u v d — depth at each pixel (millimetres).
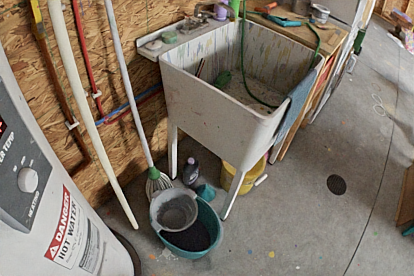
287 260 1215
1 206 232
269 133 826
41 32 566
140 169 1531
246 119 767
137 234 1308
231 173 1310
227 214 1345
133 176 1512
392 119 2017
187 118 1023
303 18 1205
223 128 886
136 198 1455
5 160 245
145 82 1137
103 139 1125
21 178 270
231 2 1097
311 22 1189
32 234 342
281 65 1182
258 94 1262
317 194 1492
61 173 504
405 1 3829
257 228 1351
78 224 529
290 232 1328
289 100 776
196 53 1072
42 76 706
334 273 1131
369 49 3042
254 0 1353
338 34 1142
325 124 1912
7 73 304
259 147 849
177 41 988
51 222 403
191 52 1043
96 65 867
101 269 648
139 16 882
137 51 968
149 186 1322
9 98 246
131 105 980
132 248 1247
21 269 324
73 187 580
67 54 382
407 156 1702
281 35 1088
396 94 2326
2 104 233
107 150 1190
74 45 742
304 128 1865
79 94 453
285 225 1359
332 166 1638
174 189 1193
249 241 1300
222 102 800
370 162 1661
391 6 4255
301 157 1687
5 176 244
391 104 2181
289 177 1579
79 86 443
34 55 640
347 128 1895
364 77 2467
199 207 1240
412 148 1767
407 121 2018
